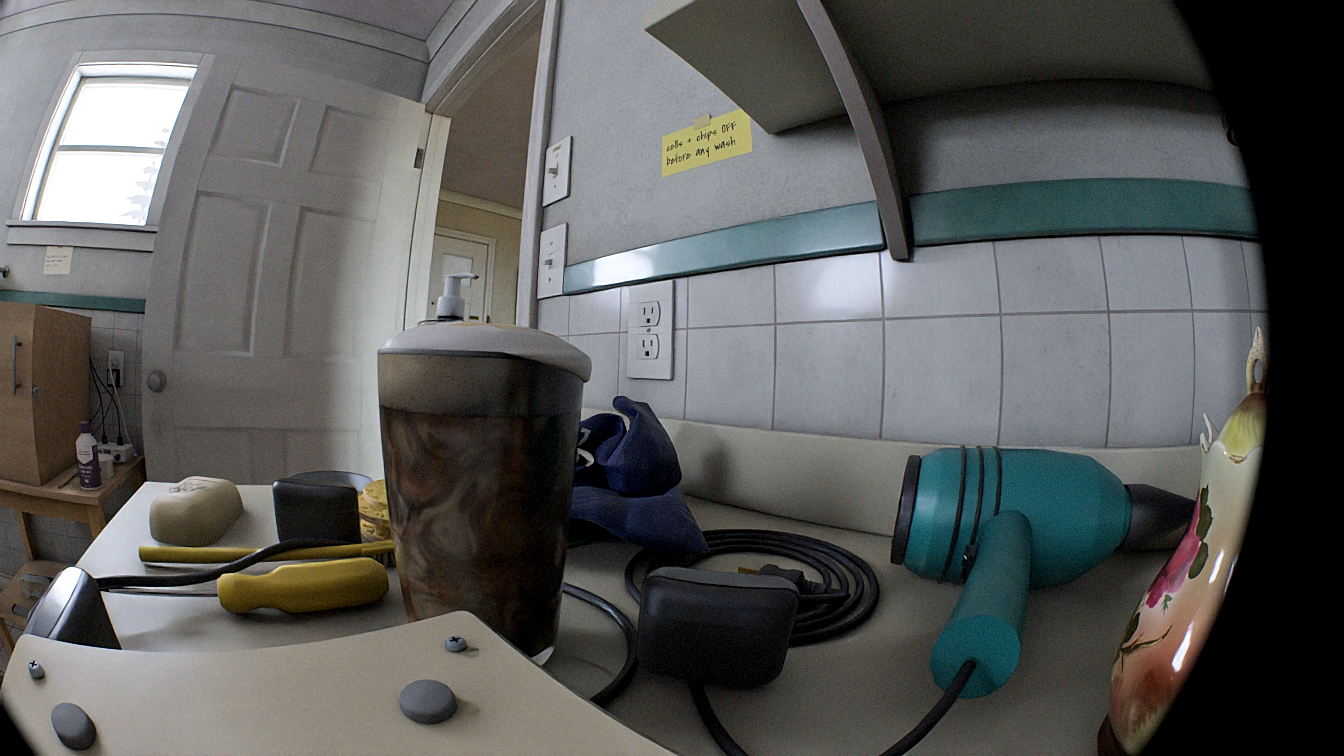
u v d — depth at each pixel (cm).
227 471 94.6
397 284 138.4
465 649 8.5
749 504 37.2
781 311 37.9
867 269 31.3
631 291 52.8
